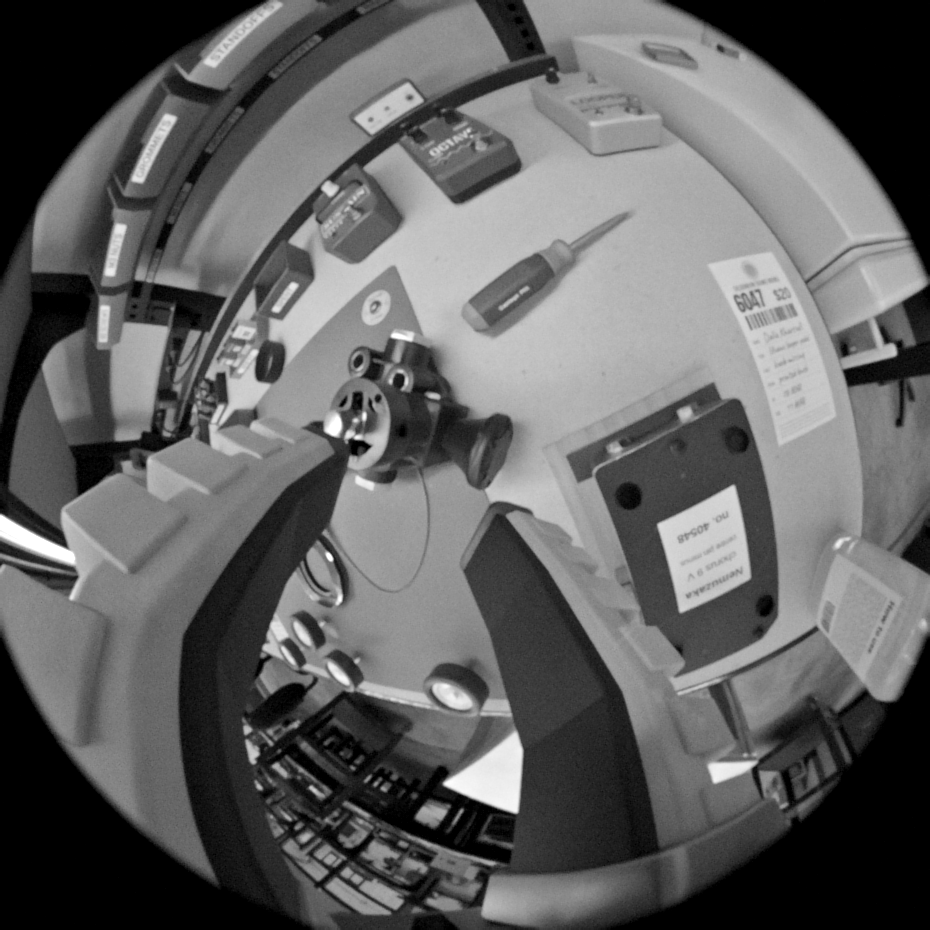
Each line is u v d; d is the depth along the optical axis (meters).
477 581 0.060
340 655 0.270
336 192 0.200
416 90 0.132
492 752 0.242
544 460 0.188
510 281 0.158
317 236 0.277
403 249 0.221
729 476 0.083
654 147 0.106
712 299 0.124
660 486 0.097
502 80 0.128
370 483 0.203
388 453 0.129
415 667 0.258
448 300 0.207
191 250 0.278
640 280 0.146
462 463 0.164
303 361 0.286
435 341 0.215
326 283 0.268
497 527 0.061
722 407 0.082
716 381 0.133
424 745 1.434
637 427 0.132
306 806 0.521
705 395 0.113
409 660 0.261
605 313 0.160
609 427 0.160
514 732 0.226
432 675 0.196
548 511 0.190
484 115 0.163
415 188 0.210
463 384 0.208
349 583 0.284
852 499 0.070
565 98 0.093
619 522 0.105
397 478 0.239
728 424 0.082
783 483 0.112
